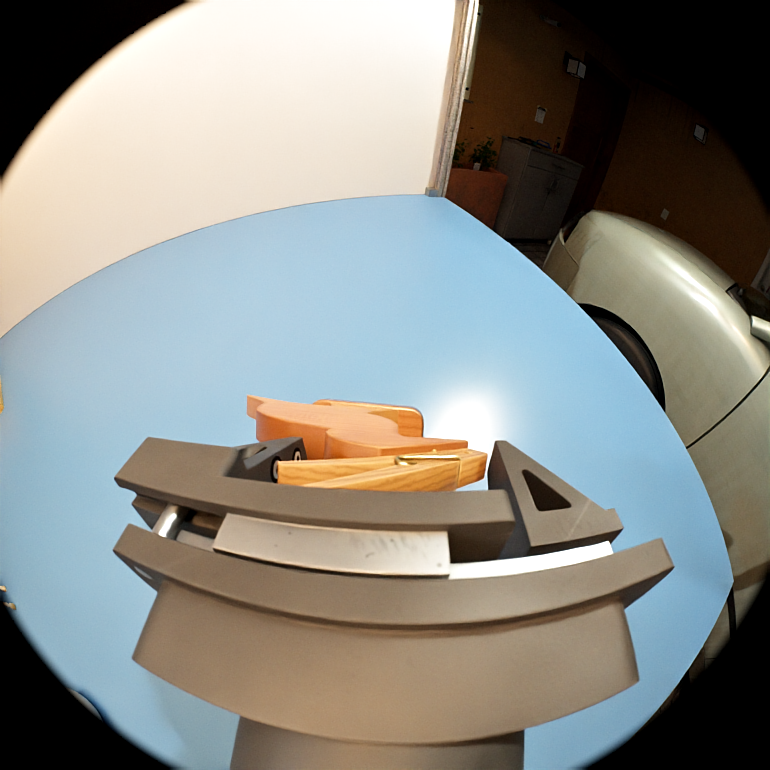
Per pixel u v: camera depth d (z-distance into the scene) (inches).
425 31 13.46
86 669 3.87
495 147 66.09
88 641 5.07
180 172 18.52
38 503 8.09
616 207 85.18
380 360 15.49
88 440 11.05
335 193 27.70
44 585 5.59
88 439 11.08
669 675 4.40
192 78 11.39
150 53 6.53
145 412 12.53
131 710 3.56
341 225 24.35
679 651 5.25
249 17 8.03
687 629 6.02
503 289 20.45
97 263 19.93
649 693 4.20
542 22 24.69
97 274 20.18
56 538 7.52
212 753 3.55
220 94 14.15
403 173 28.30
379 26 12.45
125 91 8.47
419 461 3.59
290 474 3.00
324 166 24.66
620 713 4.11
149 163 16.00
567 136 64.18
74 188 12.47
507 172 68.90
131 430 11.85
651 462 12.83
